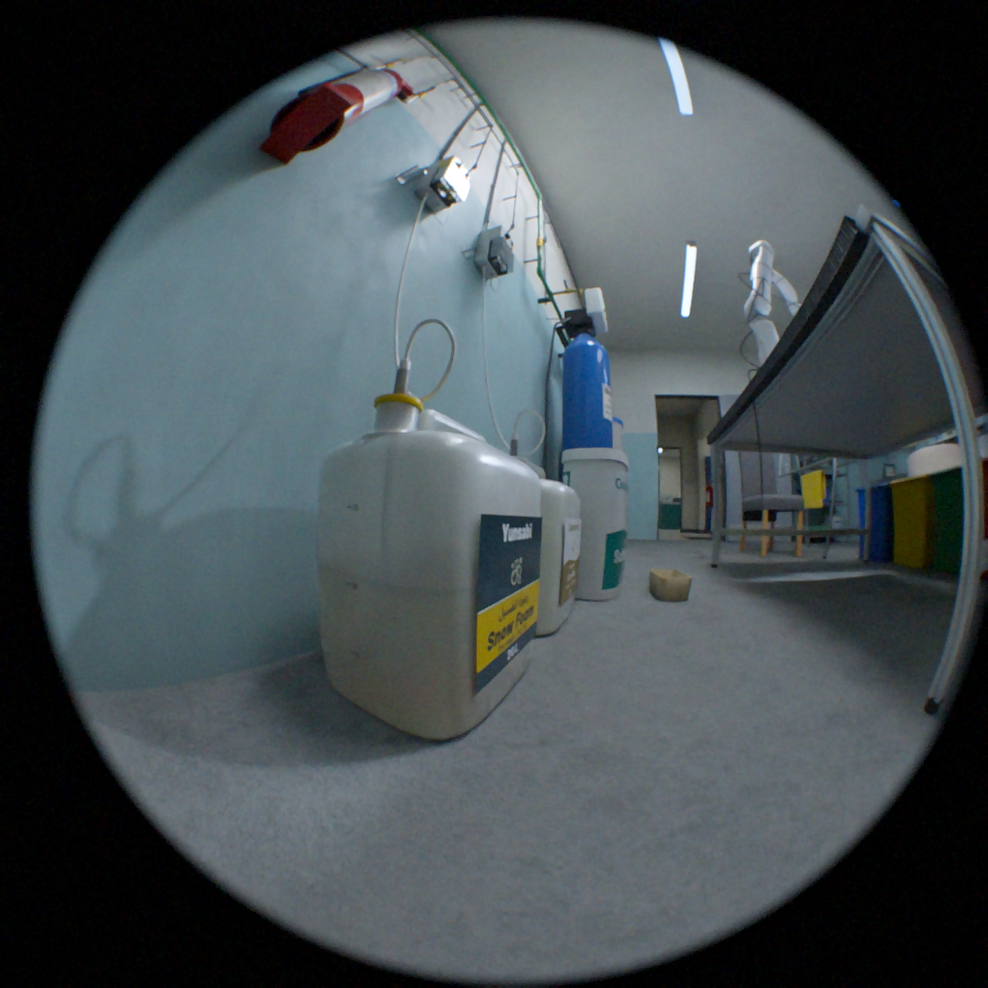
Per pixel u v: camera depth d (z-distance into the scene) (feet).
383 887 0.181
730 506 11.048
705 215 4.566
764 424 3.345
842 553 4.744
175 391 0.587
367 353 1.603
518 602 1.219
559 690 1.208
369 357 1.624
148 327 0.354
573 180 4.585
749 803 0.332
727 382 11.378
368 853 0.275
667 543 10.395
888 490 2.656
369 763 0.617
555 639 1.848
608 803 0.514
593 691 1.185
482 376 3.022
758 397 2.539
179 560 0.653
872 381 1.284
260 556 1.049
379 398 0.987
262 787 0.333
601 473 2.888
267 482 1.091
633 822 0.421
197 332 0.608
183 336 0.547
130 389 0.364
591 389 4.349
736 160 2.125
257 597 1.011
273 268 0.853
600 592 2.795
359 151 0.895
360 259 1.360
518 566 1.209
